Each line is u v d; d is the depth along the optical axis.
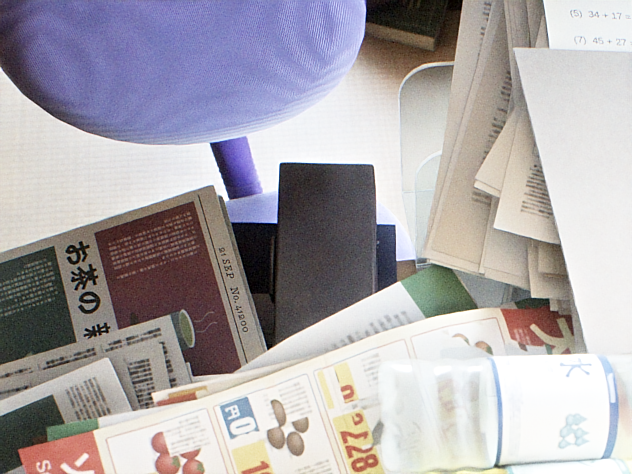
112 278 0.633
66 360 0.559
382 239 0.717
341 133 1.607
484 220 0.520
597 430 0.430
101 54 0.746
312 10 0.778
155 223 0.644
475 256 0.509
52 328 0.623
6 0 0.673
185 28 0.754
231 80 0.828
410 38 1.688
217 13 0.751
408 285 0.497
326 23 0.796
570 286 0.503
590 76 0.526
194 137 0.891
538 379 0.424
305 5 0.770
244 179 1.054
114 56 0.753
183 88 0.817
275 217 0.995
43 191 1.485
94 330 0.622
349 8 0.791
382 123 1.627
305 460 0.462
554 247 0.502
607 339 0.475
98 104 0.795
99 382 0.539
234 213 0.991
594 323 0.475
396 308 0.490
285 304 0.645
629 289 0.489
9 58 0.718
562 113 0.511
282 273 0.654
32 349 0.619
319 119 1.612
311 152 1.583
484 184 0.502
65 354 0.560
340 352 0.465
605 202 0.502
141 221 0.645
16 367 0.554
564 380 0.426
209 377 0.598
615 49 0.546
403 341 0.470
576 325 0.495
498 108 0.555
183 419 0.454
